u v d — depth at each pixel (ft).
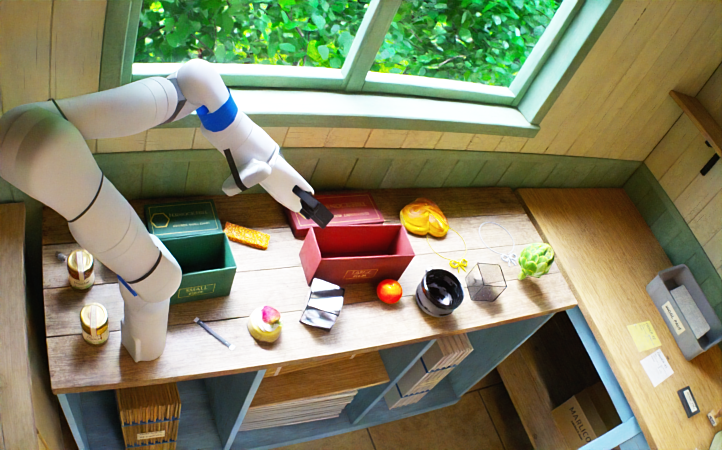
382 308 4.634
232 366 3.825
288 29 6.833
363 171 5.248
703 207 6.339
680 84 5.857
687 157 6.484
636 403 4.989
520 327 6.292
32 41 2.825
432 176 5.708
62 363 3.307
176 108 2.455
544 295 5.453
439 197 5.790
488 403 7.814
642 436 5.015
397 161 5.299
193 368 3.699
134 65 3.946
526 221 6.098
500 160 5.860
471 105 5.279
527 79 5.320
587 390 6.834
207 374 3.746
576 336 8.180
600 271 6.067
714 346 6.110
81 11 2.838
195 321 3.919
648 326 5.799
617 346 5.394
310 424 6.472
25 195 3.820
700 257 6.406
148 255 2.584
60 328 3.453
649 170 7.075
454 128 5.082
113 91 2.061
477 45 9.002
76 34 2.954
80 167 1.772
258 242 4.535
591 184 7.145
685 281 6.420
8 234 3.591
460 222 5.665
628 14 4.552
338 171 5.118
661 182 6.925
